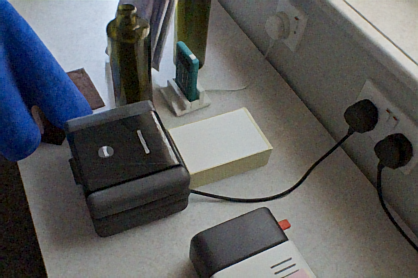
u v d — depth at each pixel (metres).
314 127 0.799
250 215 0.584
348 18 0.636
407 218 0.688
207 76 0.869
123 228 0.622
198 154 0.682
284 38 0.816
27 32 0.575
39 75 0.620
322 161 0.749
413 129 0.608
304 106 0.832
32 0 0.996
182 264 0.615
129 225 0.622
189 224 0.656
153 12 0.753
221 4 1.051
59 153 0.725
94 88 0.824
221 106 0.818
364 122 0.659
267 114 0.813
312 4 0.738
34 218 0.646
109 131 0.636
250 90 0.851
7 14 0.547
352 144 0.757
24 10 0.969
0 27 0.554
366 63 0.665
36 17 0.956
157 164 0.603
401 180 0.674
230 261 0.540
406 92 0.610
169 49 0.915
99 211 0.560
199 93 0.774
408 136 0.621
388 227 0.674
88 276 0.595
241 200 0.681
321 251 0.641
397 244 0.657
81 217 0.652
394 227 0.675
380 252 0.646
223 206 0.680
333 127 0.792
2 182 1.535
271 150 0.704
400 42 0.604
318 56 0.768
